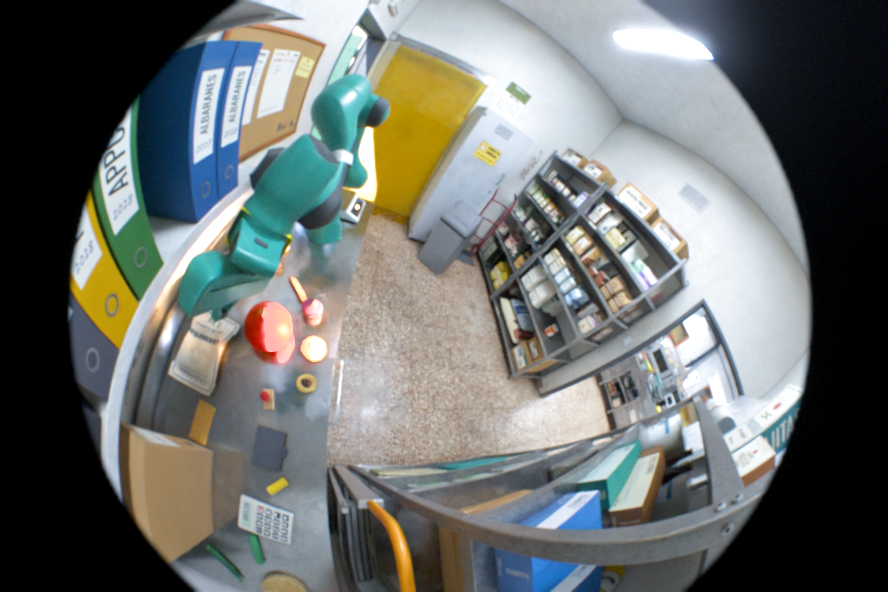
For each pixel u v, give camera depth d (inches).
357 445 46.91
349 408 51.58
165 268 5.71
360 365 60.16
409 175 93.93
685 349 132.22
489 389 78.77
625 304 50.84
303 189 8.19
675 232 37.25
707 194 29.08
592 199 62.68
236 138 7.80
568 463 22.29
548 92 57.17
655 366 142.56
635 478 10.14
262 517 10.10
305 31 8.68
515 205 106.74
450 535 12.69
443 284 100.02
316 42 12.77
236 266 8.62
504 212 113.10
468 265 120.90
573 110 62.27
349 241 38.49
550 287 81.49
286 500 13.24
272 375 20.20
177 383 11.77
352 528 16.59
